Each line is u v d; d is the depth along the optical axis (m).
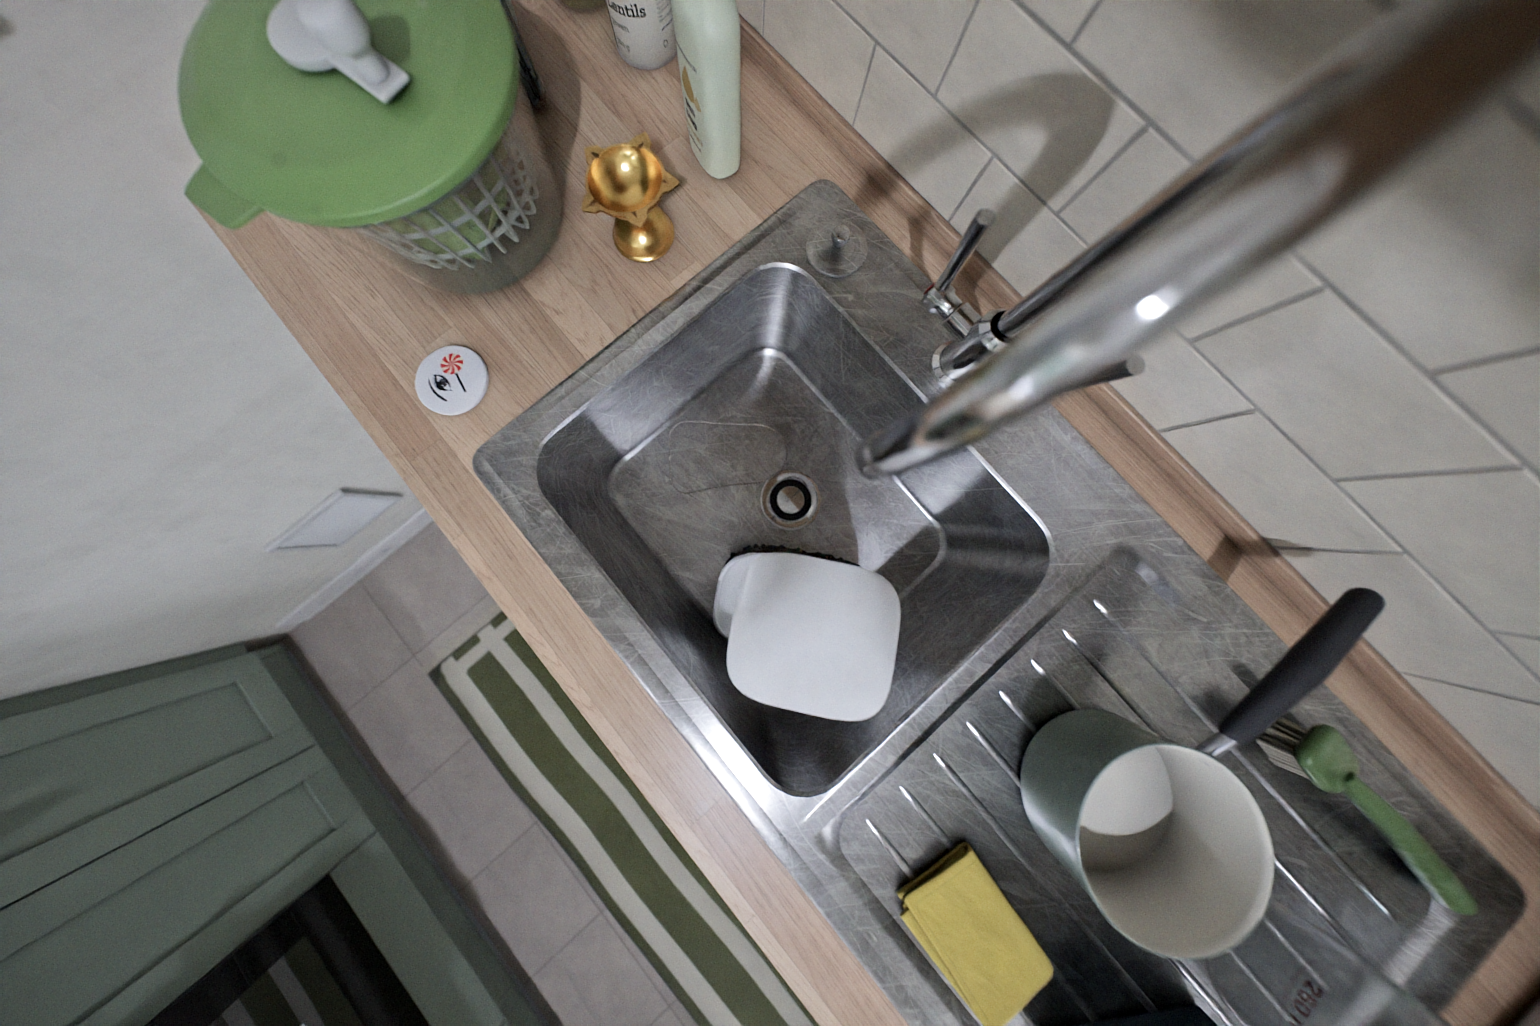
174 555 0.772
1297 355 0.267
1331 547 0.328
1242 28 0.203
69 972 0.638
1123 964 0.350
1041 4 0.252
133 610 0.806
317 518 0.937
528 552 0.388
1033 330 0.107
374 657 1.247
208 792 0.877
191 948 0.733
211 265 0.493
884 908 0.355
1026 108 0.293
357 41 0.233
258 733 1.015
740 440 0.574
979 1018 0.333
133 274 0.456
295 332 0.415
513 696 1.229
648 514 0.562
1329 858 0.360
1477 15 0.067
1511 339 0.202
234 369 0.597
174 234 0.453
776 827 0.357
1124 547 0.386
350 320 0.416
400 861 1.113
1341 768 0.331
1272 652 0.375
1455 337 0.214
